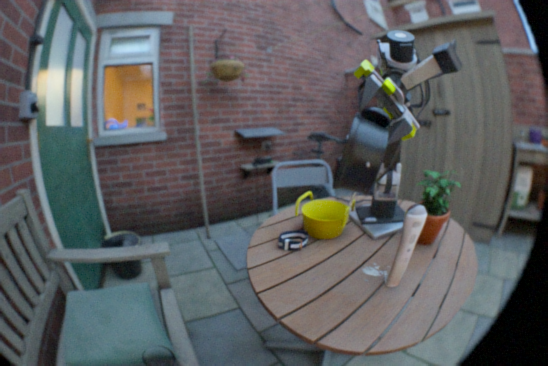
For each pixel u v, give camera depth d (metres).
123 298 0.433
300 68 2.344
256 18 2.056
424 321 0.110
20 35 0.359
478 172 0.704
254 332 0.697
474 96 0.709
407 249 0.226
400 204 0.569
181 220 1.868
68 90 0.975
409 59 0.242
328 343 0.166
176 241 1.668
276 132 2.009
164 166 1.778
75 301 0.351
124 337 0.284
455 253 0.208
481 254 0.411
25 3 0.309
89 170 1.357
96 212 1.366
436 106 1.117
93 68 1.436
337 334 0.179
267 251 0.464
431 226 0.290
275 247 0.478
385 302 0.205
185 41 1.767
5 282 0.144
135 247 0.607
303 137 2.416
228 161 2.032
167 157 1.785
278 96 2.228
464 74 0.767
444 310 0.097
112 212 1.587
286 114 2.287
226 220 2.064
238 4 1.954
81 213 1.030
